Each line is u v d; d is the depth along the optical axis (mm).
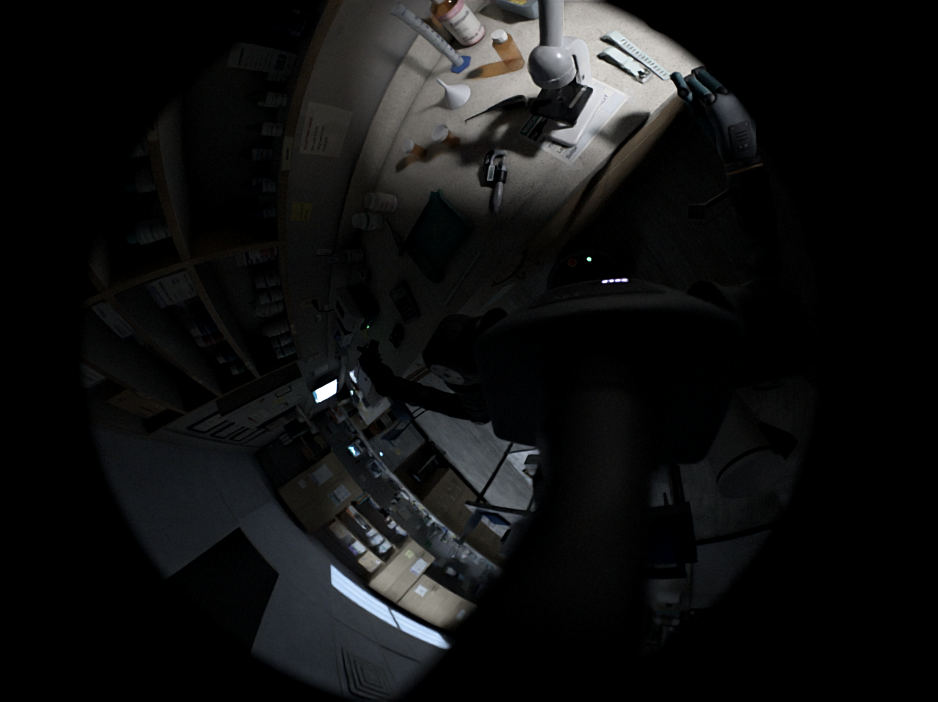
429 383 2427
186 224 152
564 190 279
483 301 751
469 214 418
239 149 177
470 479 2926
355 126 331
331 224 595
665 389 85
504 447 2044
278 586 469
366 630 596
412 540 2170
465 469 2860
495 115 264
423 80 270
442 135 297
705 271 521
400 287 646
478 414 401
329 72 154
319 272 750
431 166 410
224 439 1016
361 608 902
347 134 340
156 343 179
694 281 584
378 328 886
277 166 220
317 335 1134
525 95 208
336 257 655
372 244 682
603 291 133
